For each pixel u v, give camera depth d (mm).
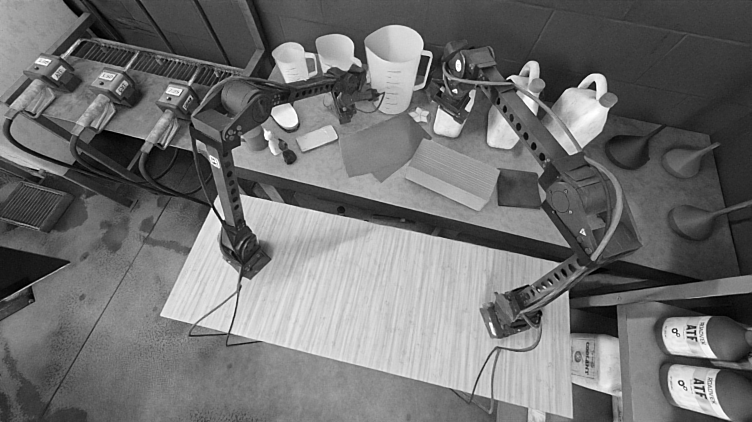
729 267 962
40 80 1149
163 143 1112
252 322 864
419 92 1231
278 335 851
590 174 450
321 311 879
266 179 1126
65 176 1552
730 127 1118
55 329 1671
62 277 1784
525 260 950
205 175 2072
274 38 1304
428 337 856
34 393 1550
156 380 1583
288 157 1049
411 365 827
